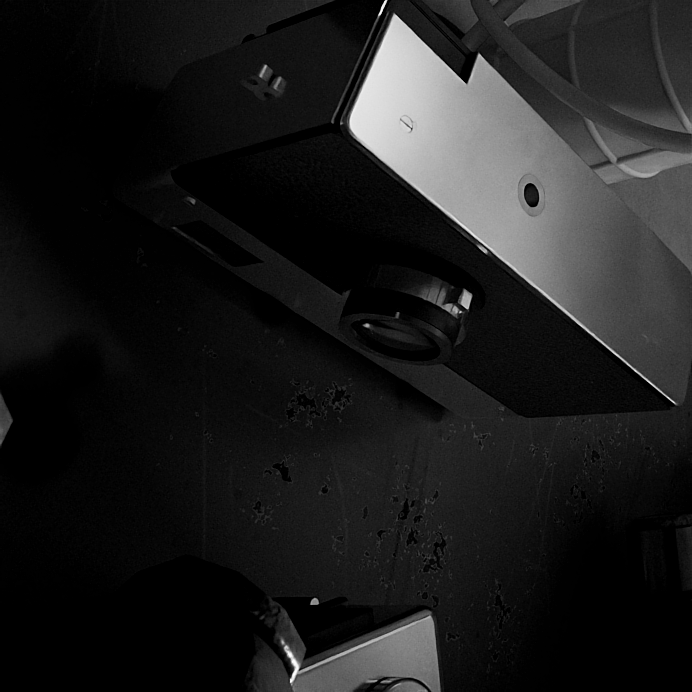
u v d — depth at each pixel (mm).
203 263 228
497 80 207
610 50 1218
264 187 191
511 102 210
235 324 232
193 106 207
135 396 208
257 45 205
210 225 208
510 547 294
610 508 340
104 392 202
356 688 152
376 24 183
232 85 200
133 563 200
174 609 54
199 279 226
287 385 240
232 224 206
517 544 297
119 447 202
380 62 179
